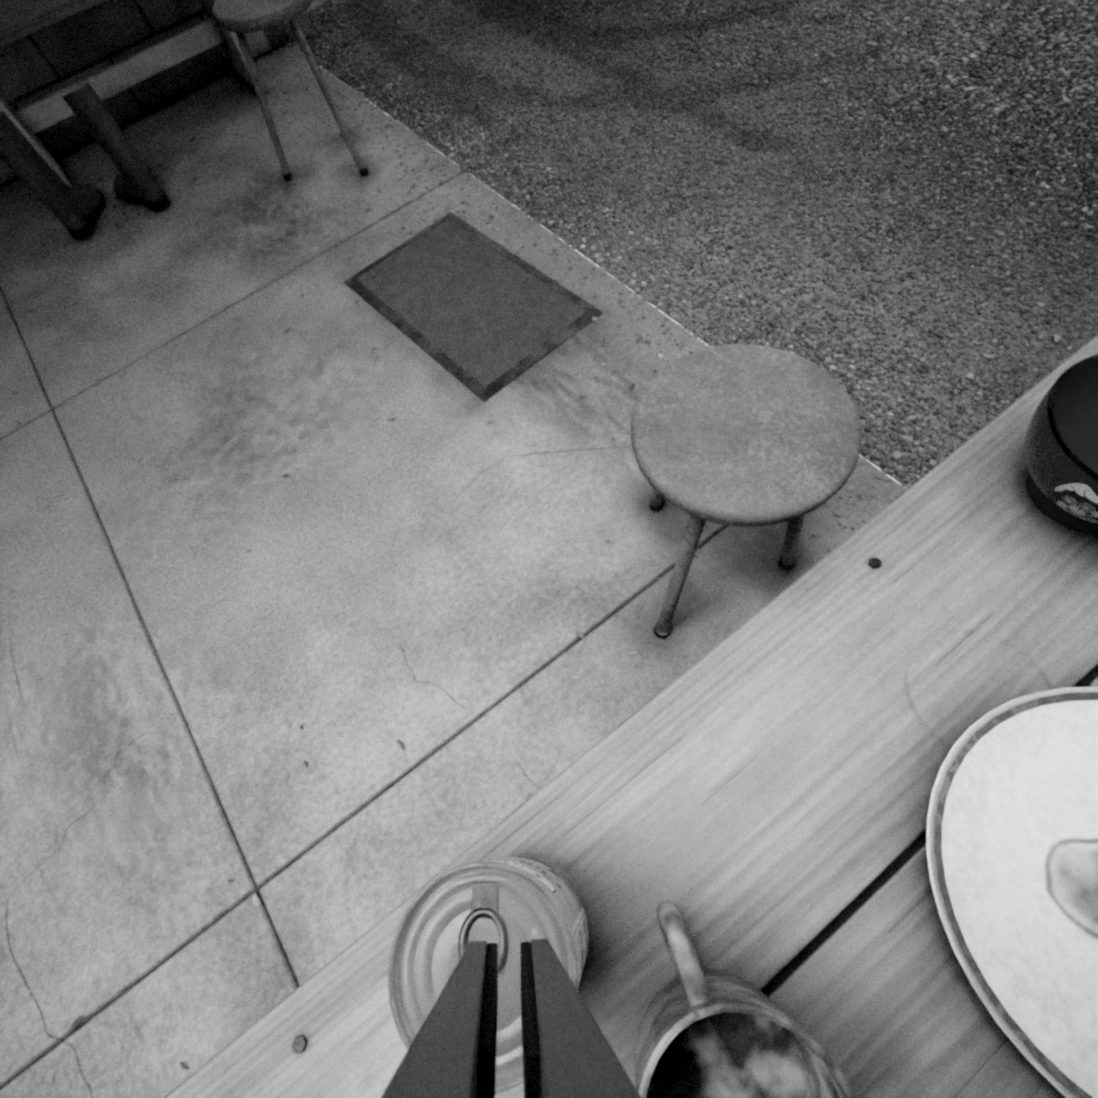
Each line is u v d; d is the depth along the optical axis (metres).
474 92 2.137
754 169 1.734
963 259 1.464
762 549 1.192
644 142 1.867
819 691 0.355
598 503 1.293
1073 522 0.373
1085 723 0.317
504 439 1.407
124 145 1.887
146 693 1.237
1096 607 0.355
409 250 1.761
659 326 1.501
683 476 0.761
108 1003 0.995
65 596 1.379
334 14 2.598
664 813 0.337
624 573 1.210
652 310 1.529
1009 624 0.357
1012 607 0.361
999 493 0.396
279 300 1.758
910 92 1.788
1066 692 0.321
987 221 1.514
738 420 0.789
